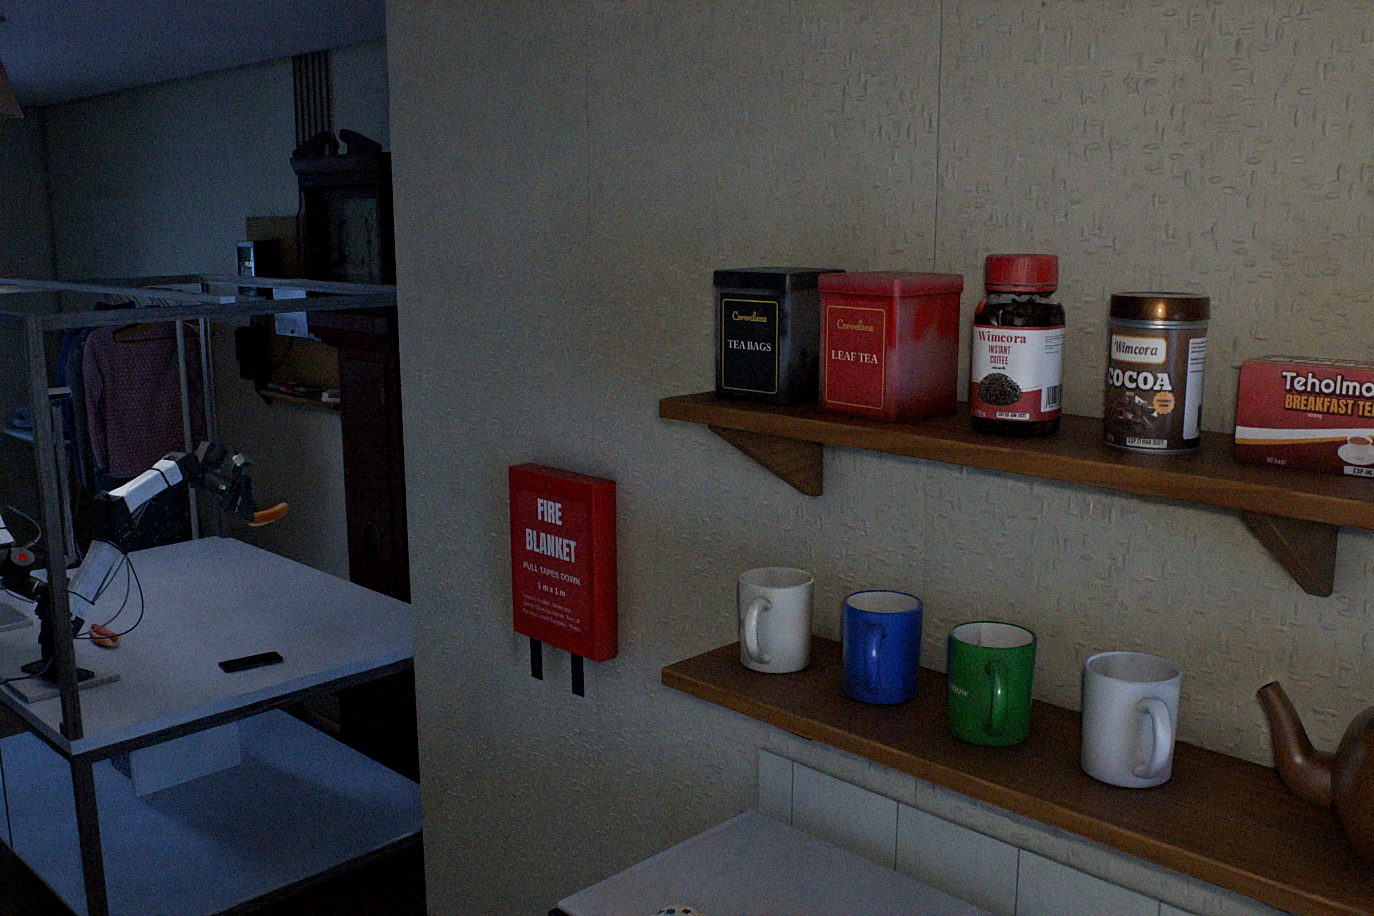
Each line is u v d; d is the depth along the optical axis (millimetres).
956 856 1354
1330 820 1001
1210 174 1071
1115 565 1184
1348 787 907
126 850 3263
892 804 1407
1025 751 1140
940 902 1281
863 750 1173
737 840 1414
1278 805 1028
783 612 1320
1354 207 993
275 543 5043
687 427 1566
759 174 1429
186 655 3213
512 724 1924
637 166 1566
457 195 1840
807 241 1393
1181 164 1087
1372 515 829
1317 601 1055
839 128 1341
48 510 2587
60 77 4976
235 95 4786
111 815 3456
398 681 4005
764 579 1389
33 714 2830
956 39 1227
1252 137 1042
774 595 1316
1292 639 1074
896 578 1369
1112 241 1142
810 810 1498
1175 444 991
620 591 1700
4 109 2705
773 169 1413
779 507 1476
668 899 1291
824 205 1369
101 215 5883
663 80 1515
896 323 1126
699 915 1231
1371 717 923
